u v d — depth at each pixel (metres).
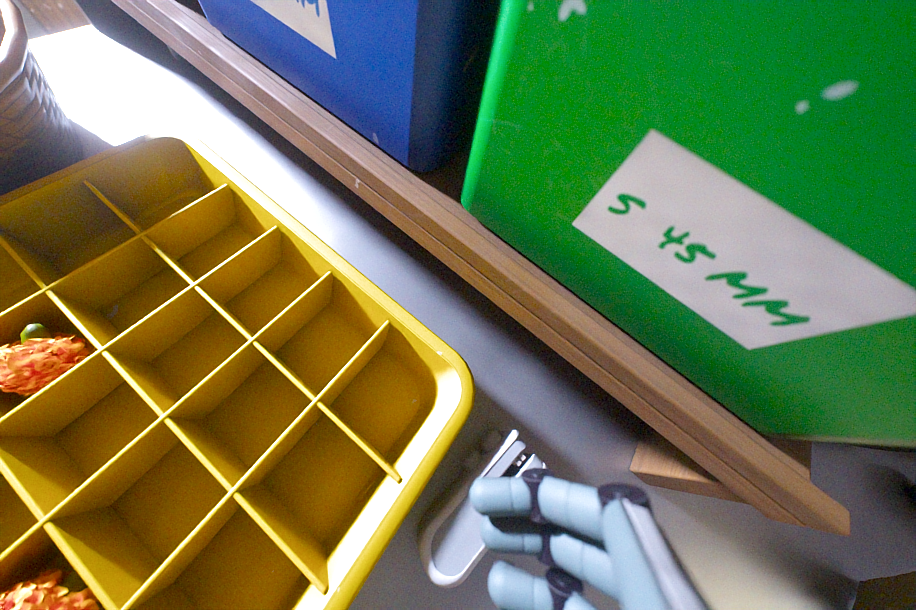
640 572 0.062
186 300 0.204
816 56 0.067
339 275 0.223
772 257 0.098
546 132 0.118
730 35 0.072
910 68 0.061
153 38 0.362
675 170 0.098
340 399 0.222
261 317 0.238
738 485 0.152
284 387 0.219
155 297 0.231
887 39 0.060
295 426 0.177
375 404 0.224
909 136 0.066
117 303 0.225
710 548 0.222
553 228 0.150
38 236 0.217
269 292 0.248
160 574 0.142
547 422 0.242
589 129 0.107
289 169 0.310
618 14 0.083
